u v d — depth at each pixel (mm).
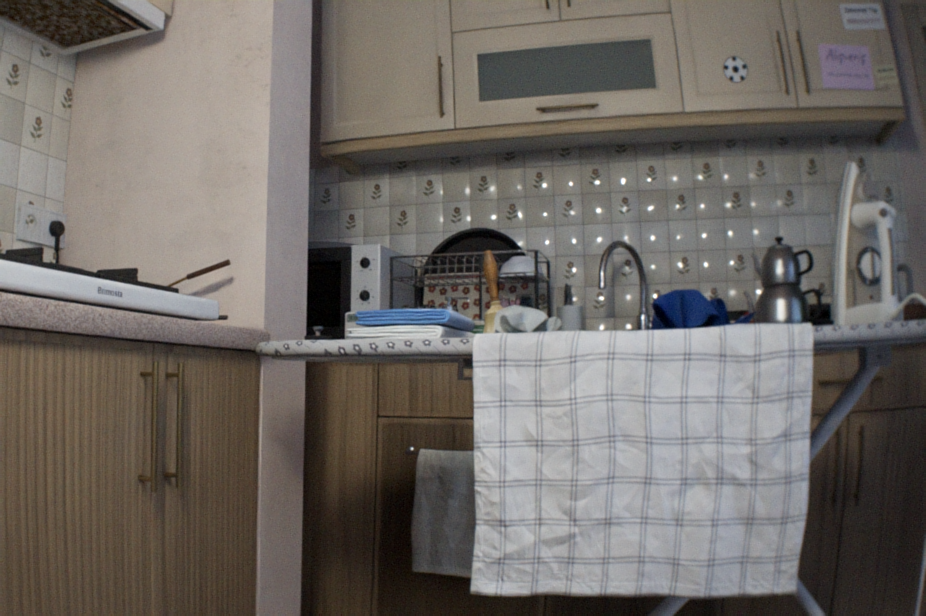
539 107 2328
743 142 2337
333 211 2978
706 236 2371
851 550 1567
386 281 2473
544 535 1056
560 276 2582
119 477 1191
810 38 1980
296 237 1787
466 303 2628
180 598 1315
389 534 2149
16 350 1009
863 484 1580
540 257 2621
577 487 1036
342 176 2978
